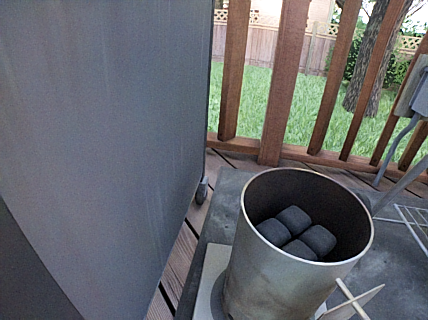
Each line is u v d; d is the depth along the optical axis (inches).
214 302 18.45
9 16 3.54
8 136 3.94
